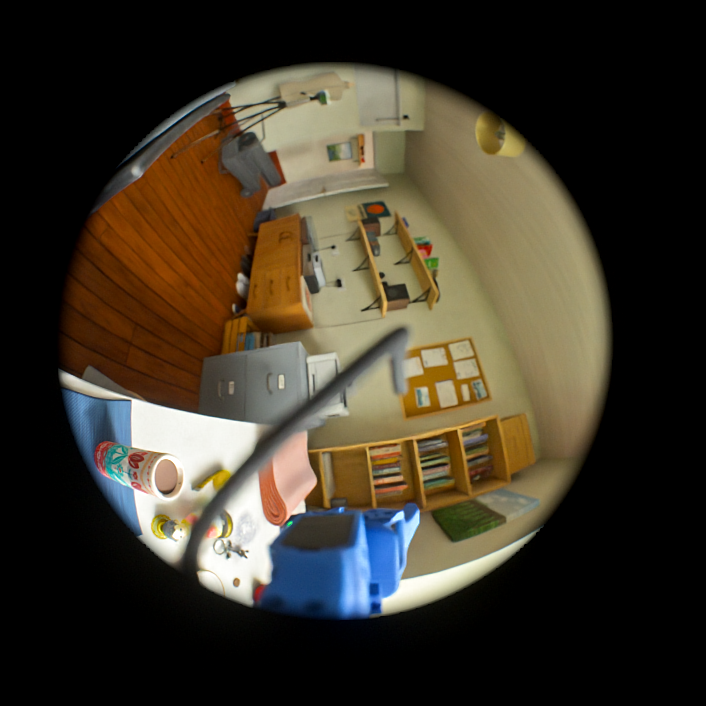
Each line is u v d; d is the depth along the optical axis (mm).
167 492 118
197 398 1173
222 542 246
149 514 150
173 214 1056
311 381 1261
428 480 1206
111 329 640
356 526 62
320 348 1912
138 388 754
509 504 695
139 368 781
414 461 1229
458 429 1193
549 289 1059
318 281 1999
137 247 790
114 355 645
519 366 1528
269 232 2085
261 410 1102
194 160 1198
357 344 1873
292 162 3853
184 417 274
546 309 1126
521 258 1279
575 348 880
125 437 162
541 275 1109
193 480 250
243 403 1134
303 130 1935
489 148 821
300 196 2811
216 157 1532
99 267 563
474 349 1661
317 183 2992
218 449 333
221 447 343
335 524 66
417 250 1904
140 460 114
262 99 1454
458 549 547
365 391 1689
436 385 1600
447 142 1616
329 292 2162
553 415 1092
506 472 1002
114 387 333
